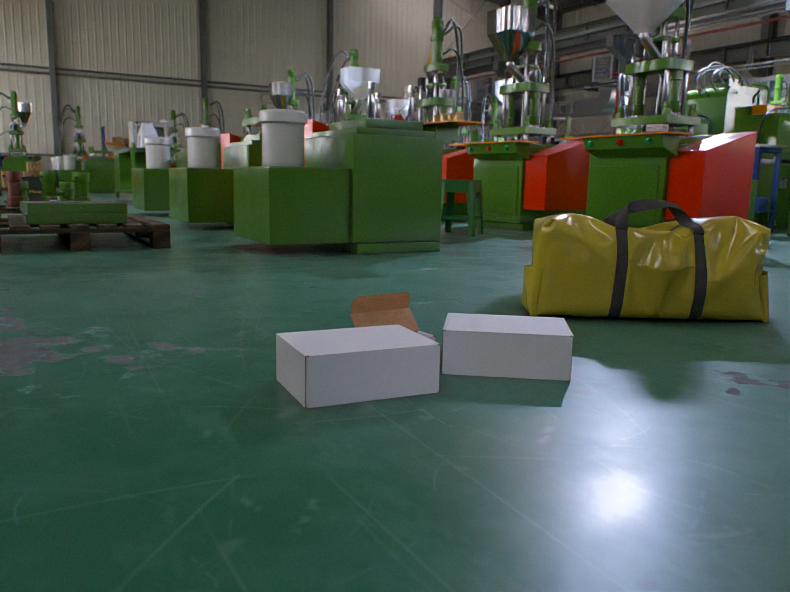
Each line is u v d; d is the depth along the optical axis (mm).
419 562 819
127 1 22243
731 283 2236
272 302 2497
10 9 20755
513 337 1584
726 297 2251
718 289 2235
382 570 801
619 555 844
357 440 1197
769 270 3786
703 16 16691
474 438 1218
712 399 1471
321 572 794
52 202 4149
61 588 753
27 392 1419
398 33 27005
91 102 22189
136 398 1396
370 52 26554
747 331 2172
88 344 1827
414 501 974
